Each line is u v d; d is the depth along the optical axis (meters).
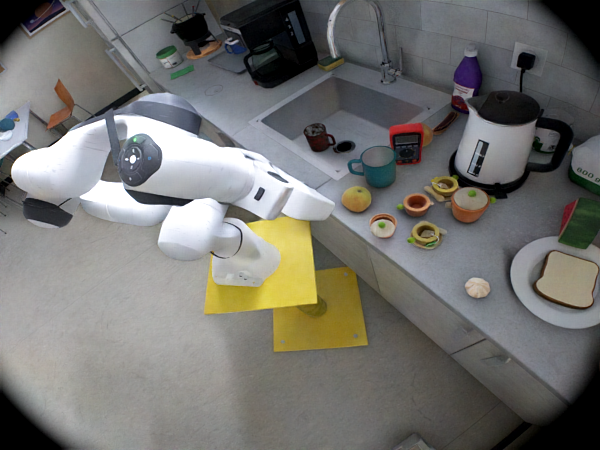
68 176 0.477
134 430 1.398
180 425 1.363
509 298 0.537
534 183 0.652
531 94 0.699
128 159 0.326
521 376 0.614
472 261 0.598
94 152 0.491
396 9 0.813
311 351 1.415
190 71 1.570
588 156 0.538
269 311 1.594
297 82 1.182
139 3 1.486
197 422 1.353
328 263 1.657
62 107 3.434
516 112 0.512
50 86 3.200
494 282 0.562
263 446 1.219
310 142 1.115
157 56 1.631
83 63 3.247
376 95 1.027
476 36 0.695
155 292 1.881
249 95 1.228
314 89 1.139
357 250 1.012
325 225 1.122
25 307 2.163
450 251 0.624
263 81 1.191
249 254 0.791
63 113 3.171
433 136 0.819
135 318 1.809
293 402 1.301
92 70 3.357
